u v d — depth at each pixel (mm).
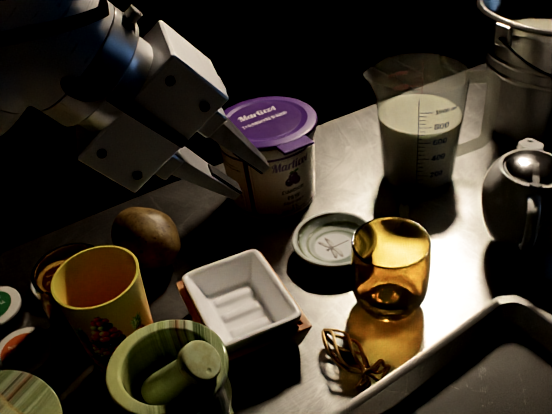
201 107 354
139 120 343
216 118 378
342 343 569
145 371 487
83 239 740
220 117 379
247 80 3109
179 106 351
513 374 512
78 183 2453
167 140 363
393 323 582
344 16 2978
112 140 350
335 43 3329
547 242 595
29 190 2450
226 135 396
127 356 461
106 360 509
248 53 2898
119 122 344
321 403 515
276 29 3123
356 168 811
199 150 2569
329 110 2752
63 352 587
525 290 597
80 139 360
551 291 590
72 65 300
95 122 337
